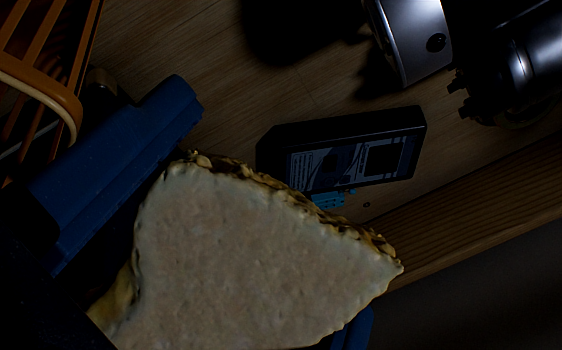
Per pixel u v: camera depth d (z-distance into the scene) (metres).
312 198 0.605
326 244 0.132
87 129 0.412
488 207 0.622
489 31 0.364
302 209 0.133
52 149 0.371
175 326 0.139
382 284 0.132
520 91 0.406
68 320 0.084
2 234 0.083
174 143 0.140
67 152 0.108
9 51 0.374
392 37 0.341
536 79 0.403
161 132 0.129
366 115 0.543
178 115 0.136
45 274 0.085
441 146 0.604
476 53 0.410
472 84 0.427
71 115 0.258
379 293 0.133
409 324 0.647
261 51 0.472
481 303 0.623
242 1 0.435
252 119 0.524
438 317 0.637
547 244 0.619
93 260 0.357
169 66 0.465
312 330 0.136
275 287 0.135
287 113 0.527
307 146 0.527
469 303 0.629
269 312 0.136
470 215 0.626
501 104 0.418
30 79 0.247
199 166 0.134
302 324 0.136
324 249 0.132
